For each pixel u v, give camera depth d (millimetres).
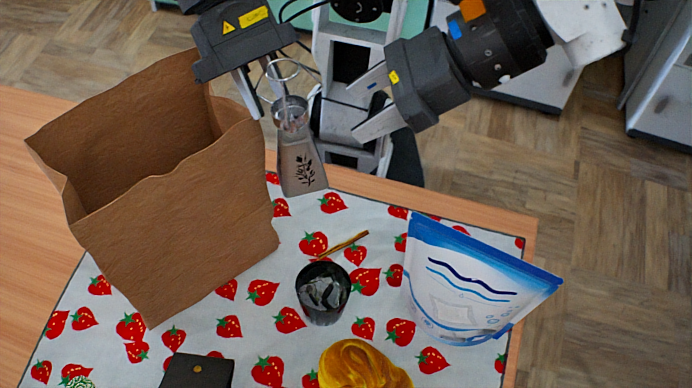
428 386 872
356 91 650
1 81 2204
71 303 913
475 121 2175
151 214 670
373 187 1061
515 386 1649
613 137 2173
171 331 899
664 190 2050
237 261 907
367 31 1162
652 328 1756
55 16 2423
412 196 1055
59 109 1132
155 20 2412
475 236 1015
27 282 928
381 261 982
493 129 2159
